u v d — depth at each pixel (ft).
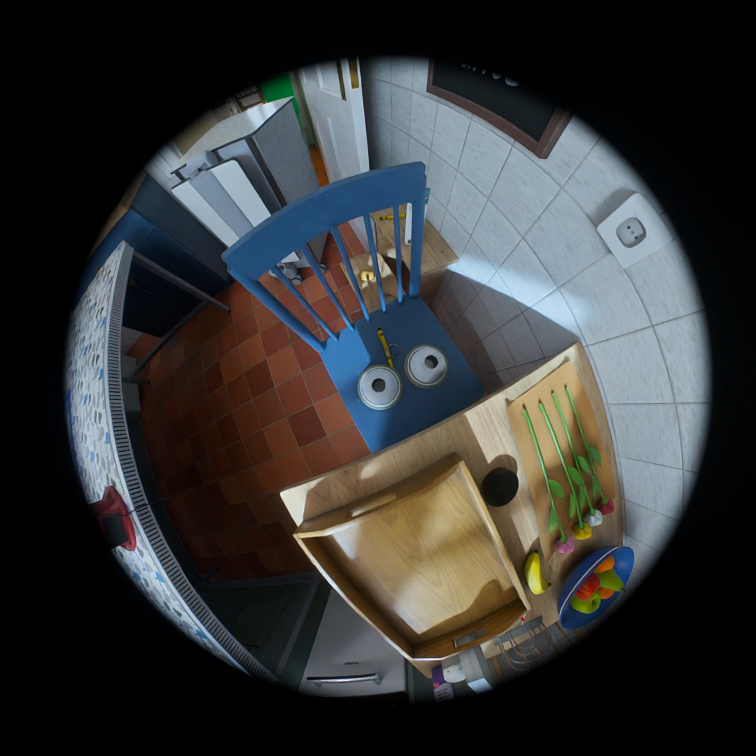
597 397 0.991
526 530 0.910
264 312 3.675
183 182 0.972
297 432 3.405
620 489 0.910
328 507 0.957
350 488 0.969
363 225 2.887
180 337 3.690
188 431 3.422
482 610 0.811
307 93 1.273
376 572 0.876
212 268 2.928
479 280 1.919
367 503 0.875
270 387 3.501
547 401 0.992
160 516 2.904
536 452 0.957
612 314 0.741
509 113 0.493
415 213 1.051
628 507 0.824
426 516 0.917
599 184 0.435
